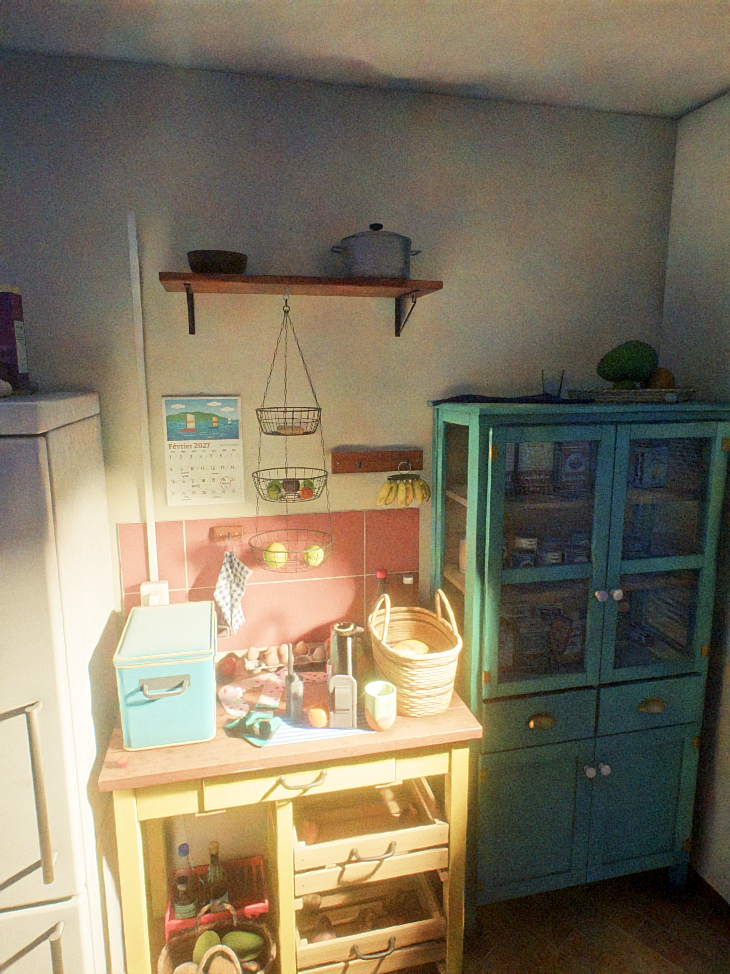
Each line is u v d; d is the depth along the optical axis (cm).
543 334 217.7
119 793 151.4
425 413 212.7
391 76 183.6
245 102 183.8
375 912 193.7
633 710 198.0
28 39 162.7
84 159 176.8
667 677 200.8
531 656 202.0
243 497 202.4
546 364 219.9
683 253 215.8
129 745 158.1
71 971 142.4
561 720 192.3
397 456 211.3
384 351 205.8
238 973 169.4
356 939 174.7
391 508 215.1
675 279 220.0
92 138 176.4
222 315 192.3
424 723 170.6
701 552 195.5
